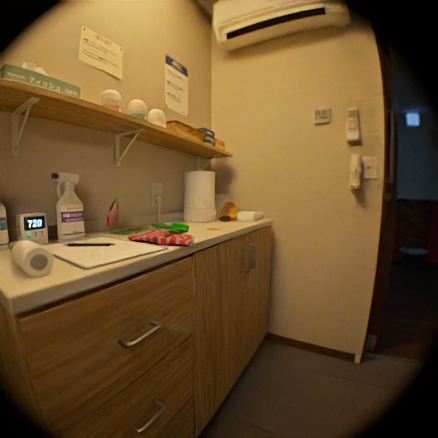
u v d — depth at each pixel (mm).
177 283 631
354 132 1143
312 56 1222
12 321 317
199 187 1204
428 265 2899
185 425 714
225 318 918
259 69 1396
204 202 1217
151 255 533
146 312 535
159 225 1023
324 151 1261
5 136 613
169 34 1177
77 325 387
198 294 728
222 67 1527
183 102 1330
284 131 1366
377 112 1093
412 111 2745
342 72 1153
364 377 1131
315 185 1308
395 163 1186
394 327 1587
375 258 1176
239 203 1571
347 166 1207
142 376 532
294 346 1459
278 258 1468
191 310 701
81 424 387
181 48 1275
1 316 356
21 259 362
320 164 1281
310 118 1278
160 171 1211
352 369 1208
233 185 1581
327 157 1256
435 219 2781
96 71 846
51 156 742
